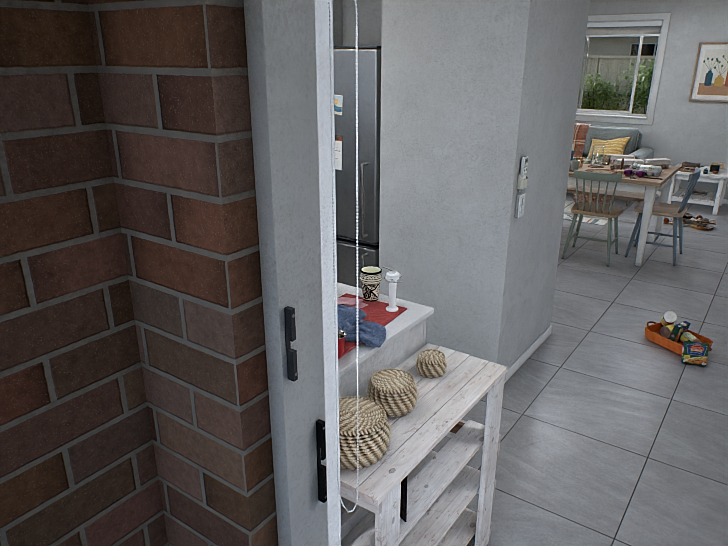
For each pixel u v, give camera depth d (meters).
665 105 7.368
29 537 0.990
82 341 0.995
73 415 1.010
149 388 1.111
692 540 2.273
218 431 1.018
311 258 0.977
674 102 7.303
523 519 2.374
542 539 2.277
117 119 0.927
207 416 1.024
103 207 0.976
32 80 0.846
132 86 0.882
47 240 0.911
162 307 1.007
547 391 3.269
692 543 2.259
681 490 2.532
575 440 2.857
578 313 4.244
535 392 3.260
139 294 1.037
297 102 0.873
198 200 0.870
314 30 0.871
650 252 5.536
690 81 7.143
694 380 3.380
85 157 0.933
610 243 5.134
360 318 1.898
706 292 4.616
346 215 3.536
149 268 0.995
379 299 2.209
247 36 0.810
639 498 2.486
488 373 1.969
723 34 6.824
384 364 1.963
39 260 0.907
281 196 0.887
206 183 0.848
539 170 3.122
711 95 7.051
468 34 2.772
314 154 0.929
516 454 2.758
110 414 1.070
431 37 2.881
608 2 7.403
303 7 0.843
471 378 1.940
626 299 4.485
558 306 4.361
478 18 2.723
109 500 1.108
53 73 0.867
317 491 1.141
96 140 0.942
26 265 0.893
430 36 2.883
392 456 1.565
